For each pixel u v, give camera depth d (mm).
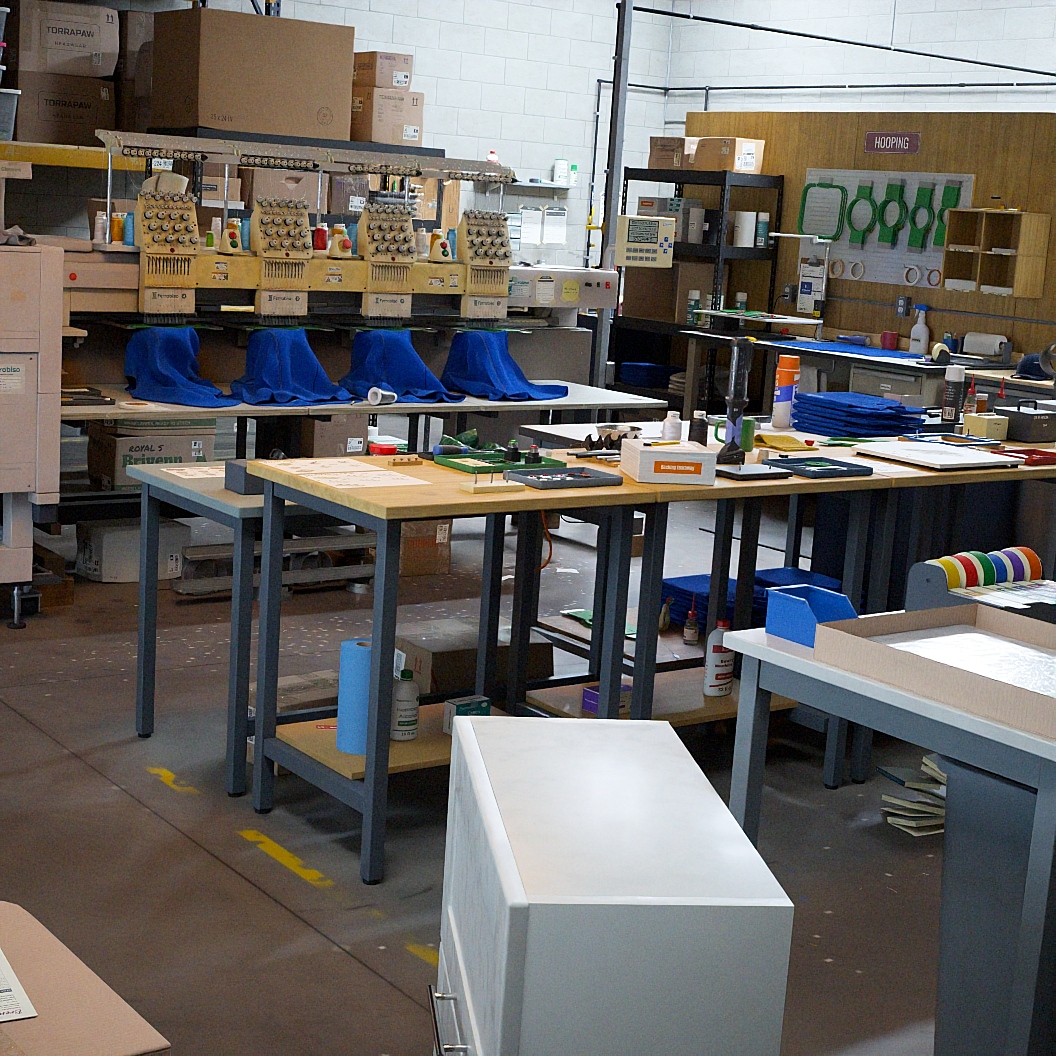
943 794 5013
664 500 4345
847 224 9898
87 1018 2180
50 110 10724
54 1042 2114
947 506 6375
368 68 9710
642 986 2122
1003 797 2689
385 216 7363
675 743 2748
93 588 6819
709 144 10365
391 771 4251
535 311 8527
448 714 4525
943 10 12051
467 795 2562
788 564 6508
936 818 4688
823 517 6517
